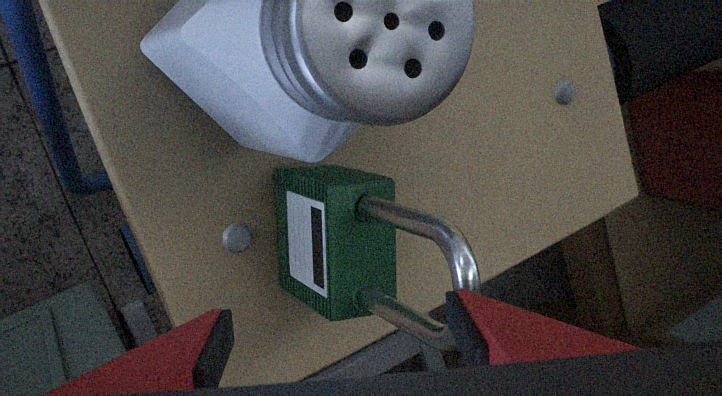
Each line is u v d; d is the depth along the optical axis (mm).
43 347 660
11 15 552
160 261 226
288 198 229
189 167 226
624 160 302
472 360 118
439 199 266
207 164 229
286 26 137
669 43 308
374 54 142
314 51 137
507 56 270
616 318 1126
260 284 241
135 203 221
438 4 146
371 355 1129
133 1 212
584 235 1074
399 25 143
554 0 276
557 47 279
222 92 182
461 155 267
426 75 147
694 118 942
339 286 203
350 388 60
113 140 216
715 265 1184
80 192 910
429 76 148
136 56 215
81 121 938
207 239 232
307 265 219
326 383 61
